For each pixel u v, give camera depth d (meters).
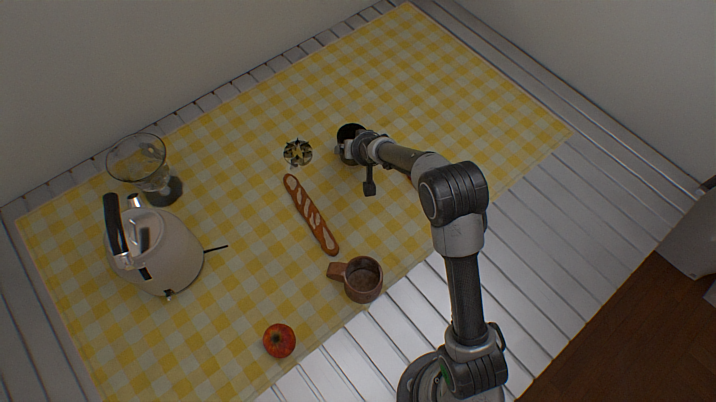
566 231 0.980
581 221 0.993
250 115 1.115
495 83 1.190
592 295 0.914
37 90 0.839
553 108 1.154
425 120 1.122
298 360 0.832
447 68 1.213
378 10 1.326
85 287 0.889
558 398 1.484
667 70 0.961
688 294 1.674
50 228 0.950
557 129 1.119
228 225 0.965
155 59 0.967
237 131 1.090
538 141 1.099
